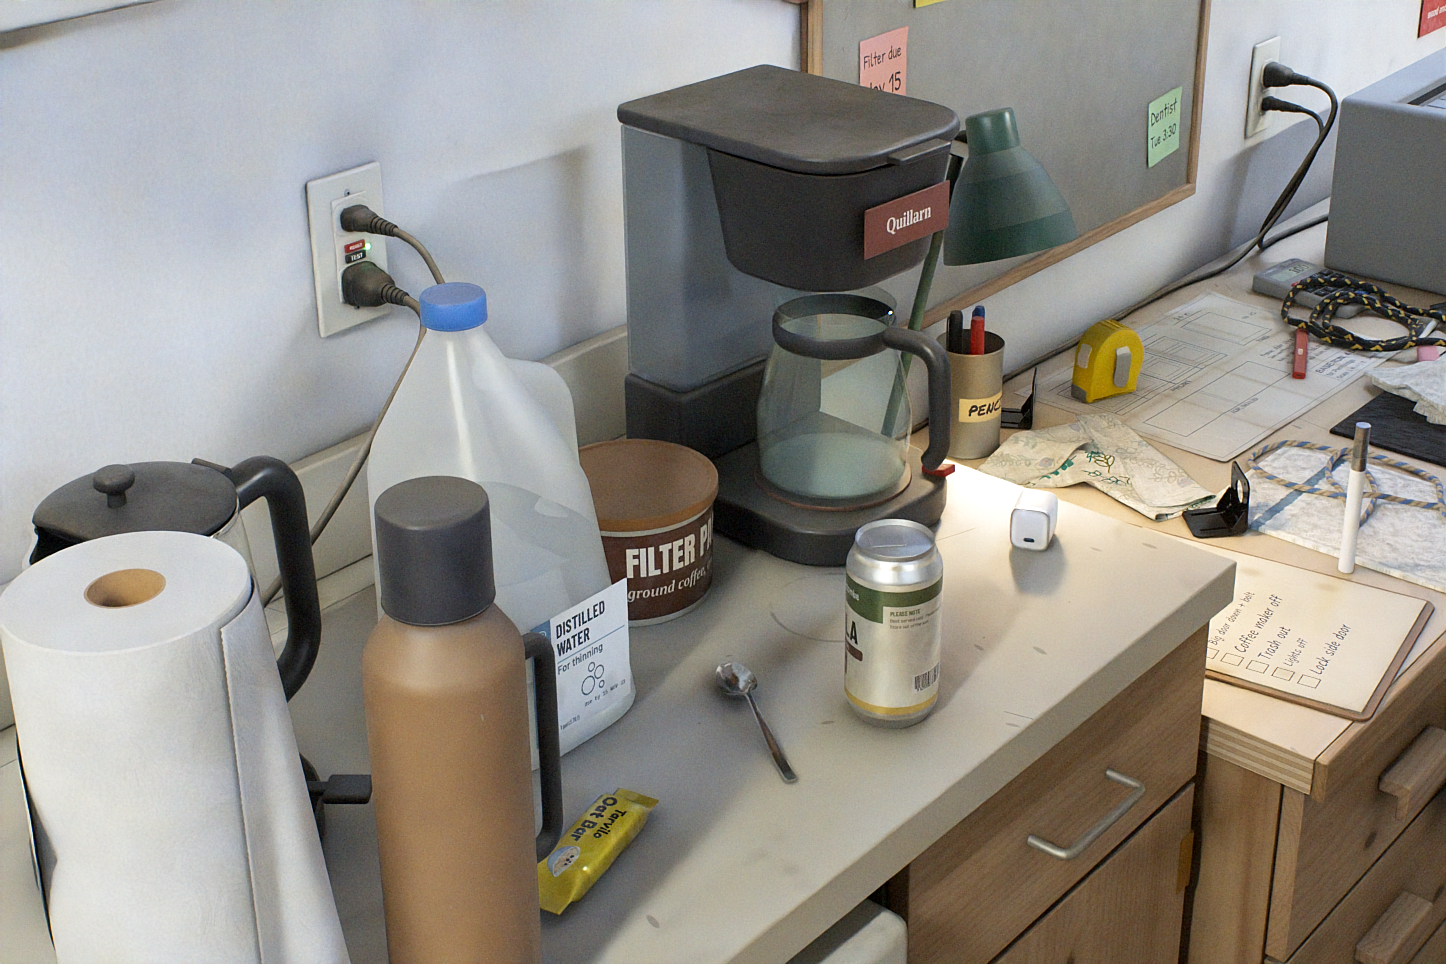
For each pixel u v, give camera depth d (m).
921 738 1.323
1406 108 2.462
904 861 1.252
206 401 1.435
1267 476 2.020
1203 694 1.664
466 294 1.225
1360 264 2.560
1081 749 1.449
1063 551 1.560
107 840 0.896
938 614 1.312
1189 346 2.361
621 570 1.442
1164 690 1.537
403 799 0.987
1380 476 2.026
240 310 1.438
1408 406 2.184
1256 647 1.722
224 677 0.897
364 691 0.988
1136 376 2.230
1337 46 2.776
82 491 1.144
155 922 0.914
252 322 1.449
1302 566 1.864
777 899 1.171
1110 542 1.573
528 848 1.028
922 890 1.315
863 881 1.219
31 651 0.867
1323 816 1.650
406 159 1.523
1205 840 1.680
